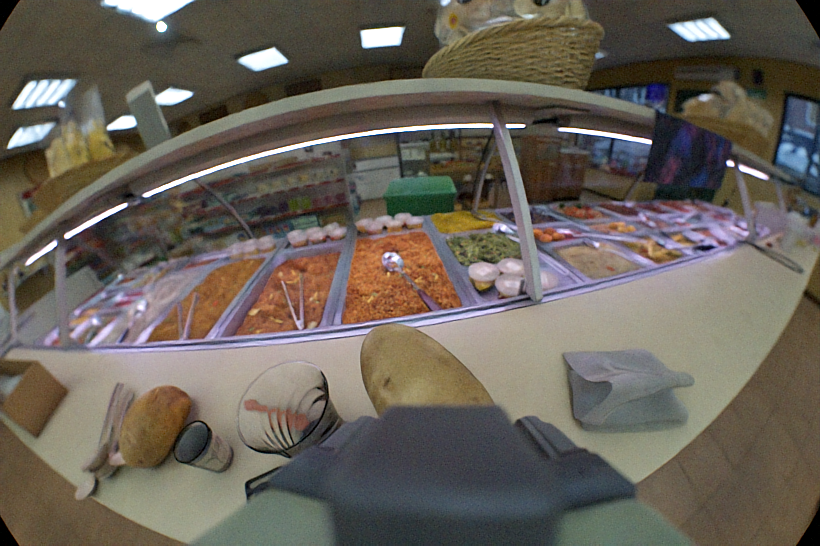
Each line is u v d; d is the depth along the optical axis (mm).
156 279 845
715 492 320
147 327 519
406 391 112
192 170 422
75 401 197
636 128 476
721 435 476
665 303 315
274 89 3556
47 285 1350
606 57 2554
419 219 957
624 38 1777
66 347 309
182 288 717
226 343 360
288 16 1589
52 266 1446
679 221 874
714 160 385
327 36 2233
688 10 725
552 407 220
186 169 413
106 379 257
